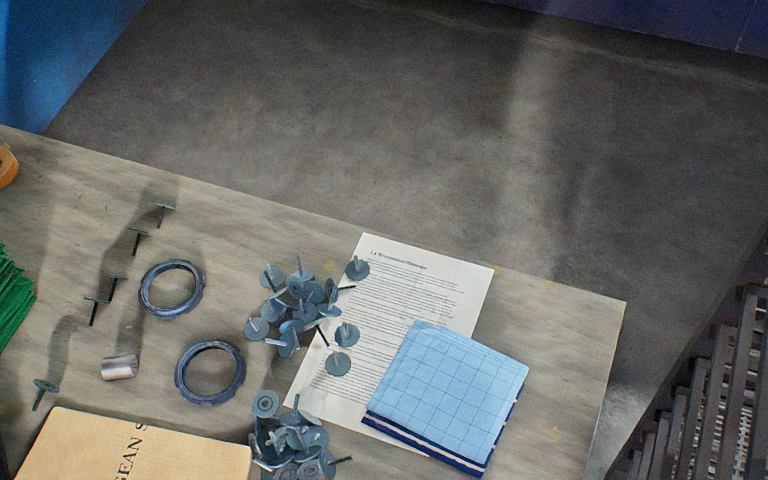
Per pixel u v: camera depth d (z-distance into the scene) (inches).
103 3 97.69
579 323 42.45
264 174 87.91
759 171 83.87
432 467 38.60
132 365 42.47
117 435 40.37
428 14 100.98
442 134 89.54
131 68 98.88
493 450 38.75
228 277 45.49
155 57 99.73
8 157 50.53
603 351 41.45
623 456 58.72
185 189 49.33
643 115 89.25
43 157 51.60
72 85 96.41
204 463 39.26
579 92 91.82
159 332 43.76
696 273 77.46
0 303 43.27
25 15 85.91
